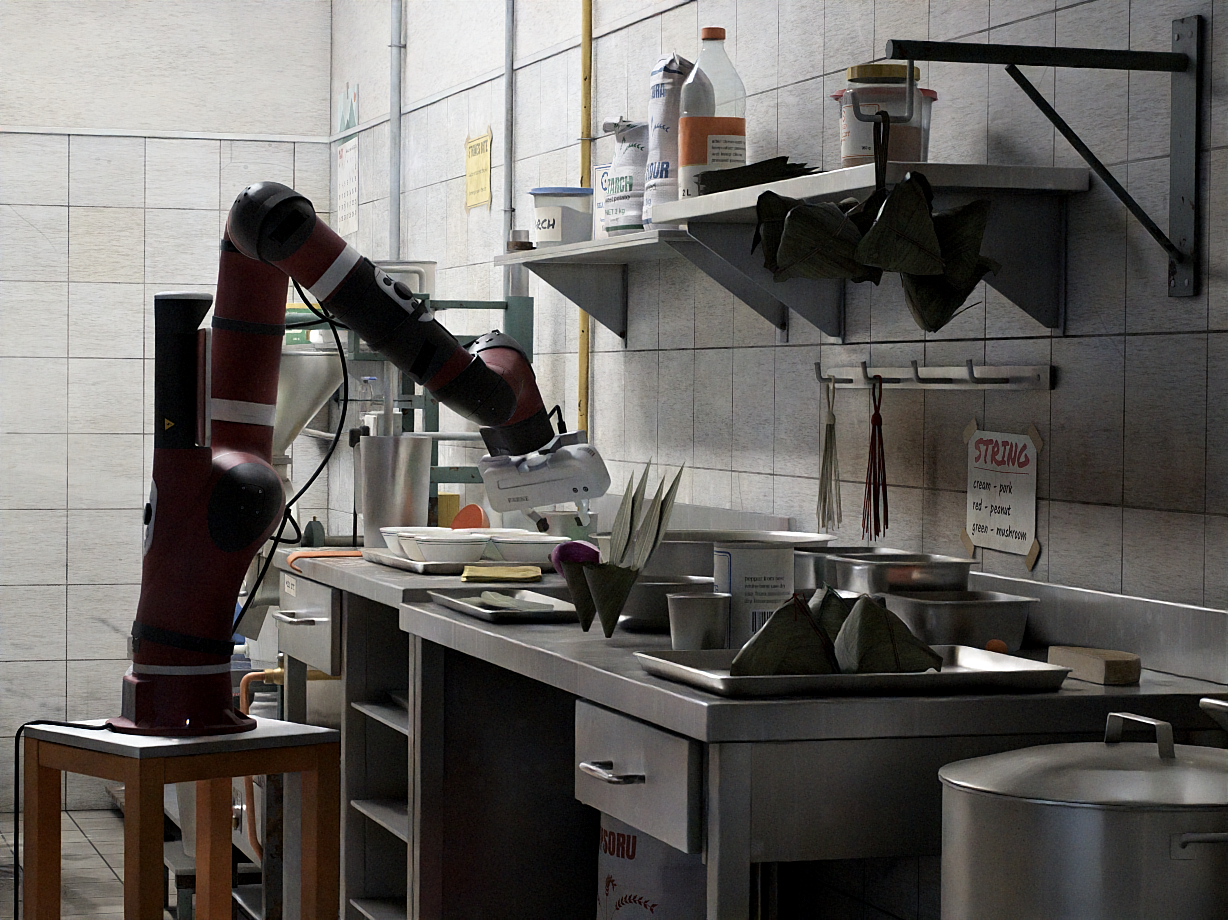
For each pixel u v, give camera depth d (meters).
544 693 4.389
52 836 4.135
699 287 4.940
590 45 5.531
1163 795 2.529
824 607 3.240
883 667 3.066
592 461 4.368
